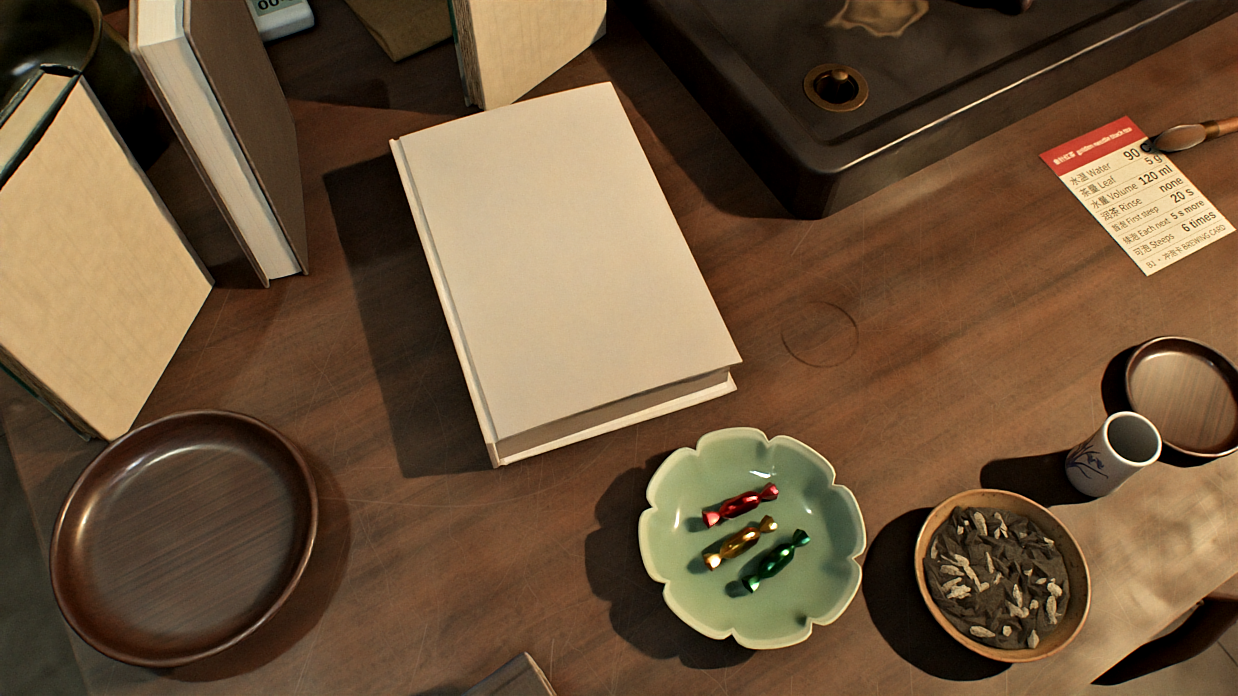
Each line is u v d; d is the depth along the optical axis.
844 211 0.675
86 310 0.520
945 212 0.676
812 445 0.591
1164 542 0.564
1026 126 0.715
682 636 0.535
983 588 0.531
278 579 0.527
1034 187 0.687
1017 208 0.678
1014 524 0.549
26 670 1.210
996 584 0.535
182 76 0.476
